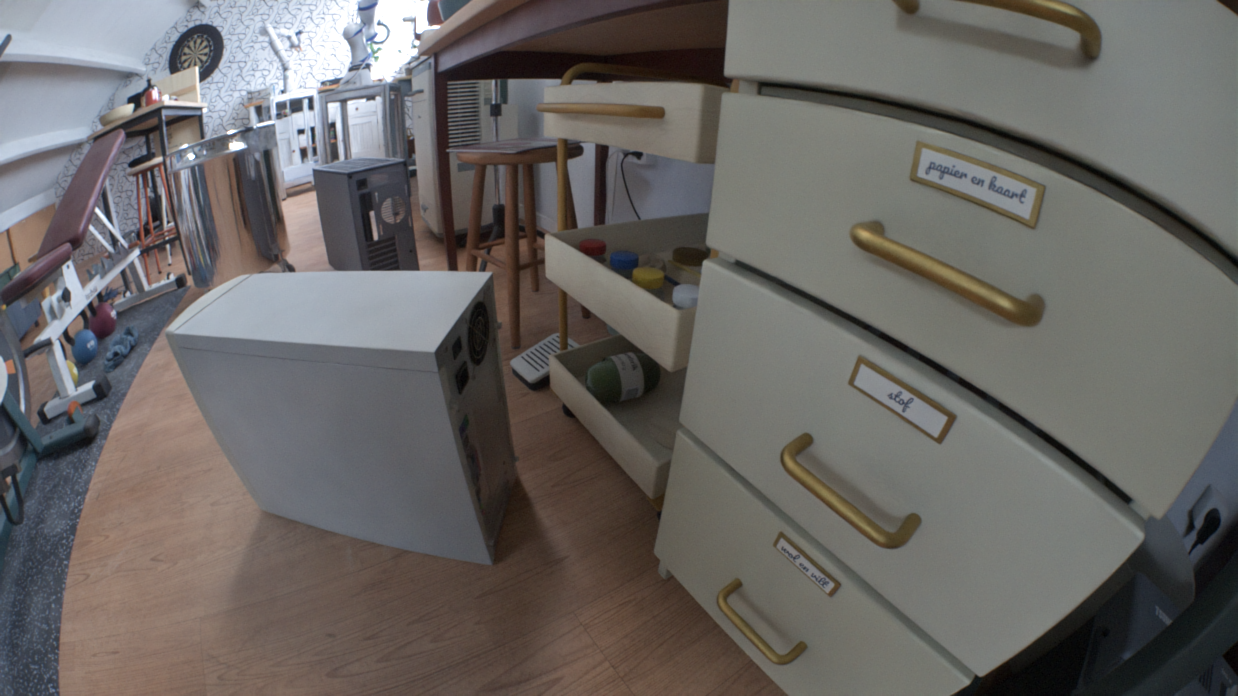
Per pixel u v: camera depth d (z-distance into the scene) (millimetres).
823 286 231
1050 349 128
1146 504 83
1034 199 118
